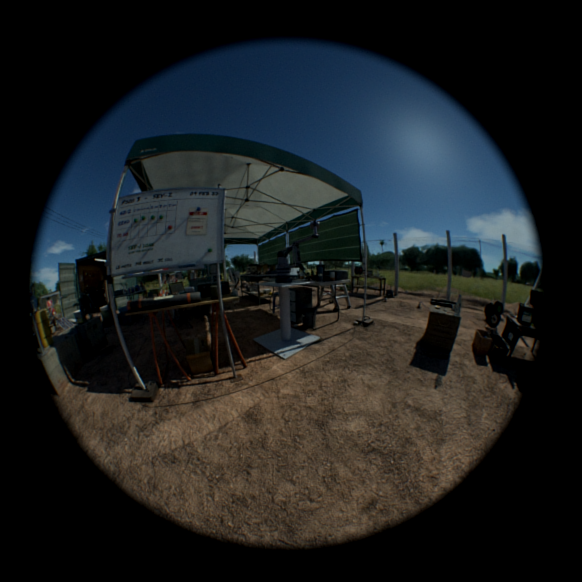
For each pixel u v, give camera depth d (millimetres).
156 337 1724
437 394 542
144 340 1551
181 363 1229
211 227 887
